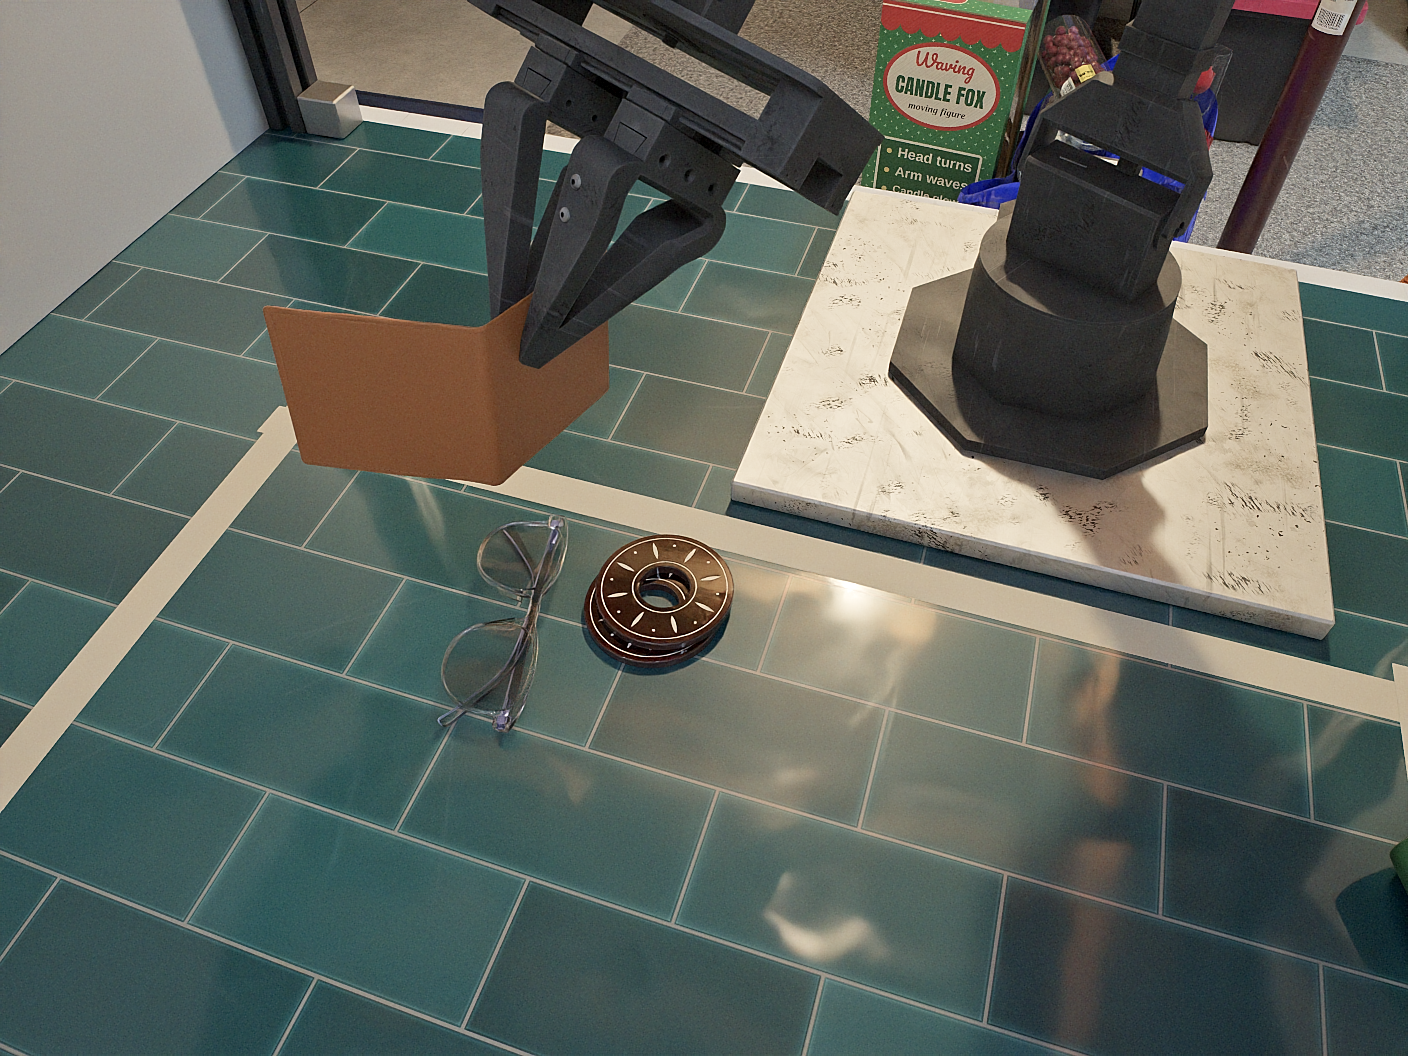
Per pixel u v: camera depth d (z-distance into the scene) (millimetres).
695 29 268
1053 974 447
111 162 783
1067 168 591
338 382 327
